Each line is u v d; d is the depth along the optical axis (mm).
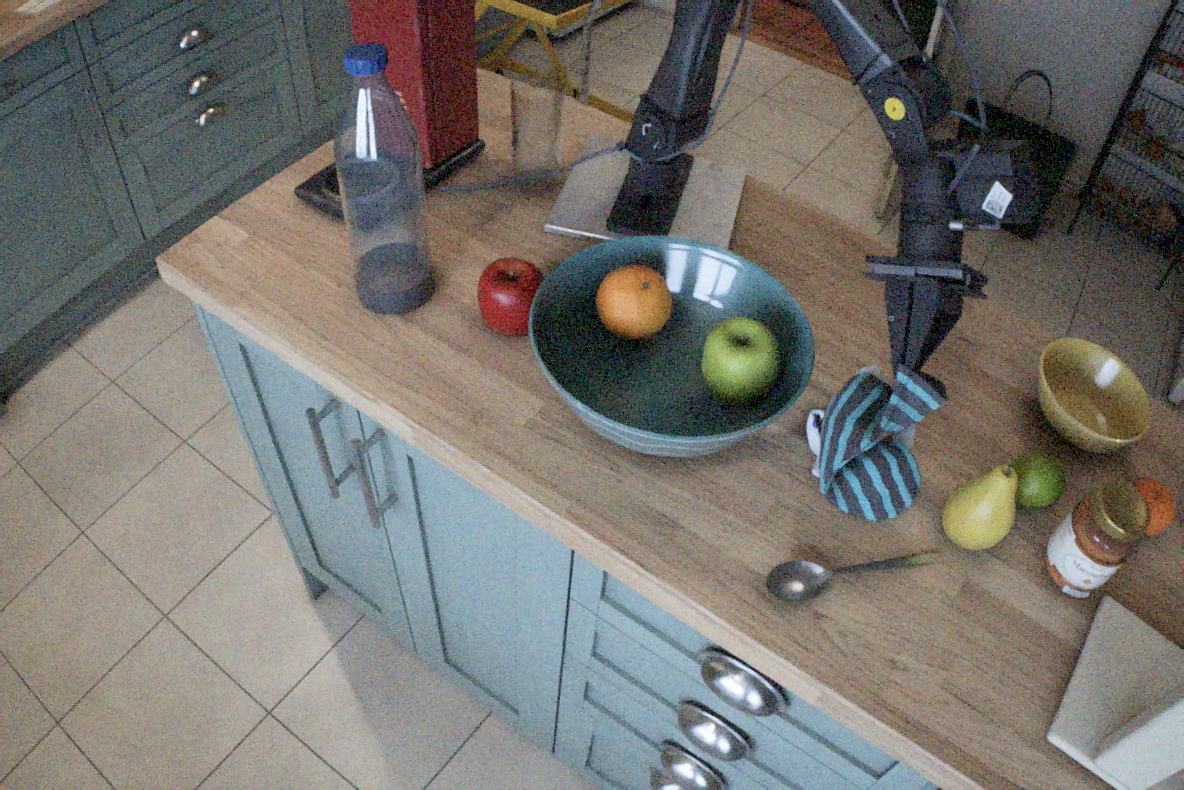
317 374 926
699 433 837
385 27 921
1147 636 694
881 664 709
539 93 1221
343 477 1099
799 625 732
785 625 732
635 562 769
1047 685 689
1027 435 853
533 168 1105
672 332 909
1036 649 710
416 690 1657
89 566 1807
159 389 2101
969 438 850
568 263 854
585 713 1182
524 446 842
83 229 2017
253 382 1154
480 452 838
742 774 988
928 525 789
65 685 1644
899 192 2594
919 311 719
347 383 893
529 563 965
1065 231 2536
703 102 904
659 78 884
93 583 1783
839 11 659
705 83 880
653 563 768
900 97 662
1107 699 661
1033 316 2276
